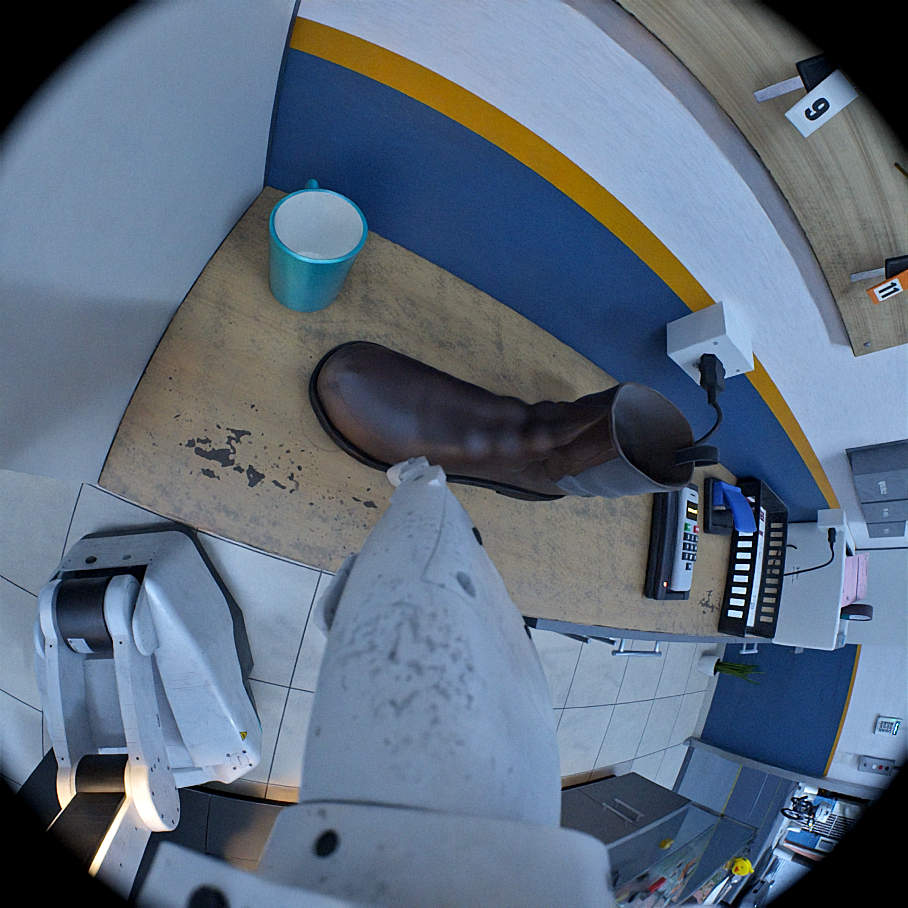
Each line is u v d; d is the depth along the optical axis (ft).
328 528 1.043
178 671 1.945
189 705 1.925
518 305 1.436
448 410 1.004
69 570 1.854
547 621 1.472
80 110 0.219
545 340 1.523
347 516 1.072
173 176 0.542
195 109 0.457
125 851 0.732
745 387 1.388
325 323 1.112
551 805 0.173
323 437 1.070
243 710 2.261
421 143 0.843
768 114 0.416
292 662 3.374
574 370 1.578
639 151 0.688
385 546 0.249
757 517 2.008
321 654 3.523
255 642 3.245
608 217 0.918
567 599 1.402
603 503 1.554
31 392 0.405
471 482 1.172
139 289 0.653
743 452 1.925
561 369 1.541
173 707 1.867
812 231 0.602
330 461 1.071
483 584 0.261
